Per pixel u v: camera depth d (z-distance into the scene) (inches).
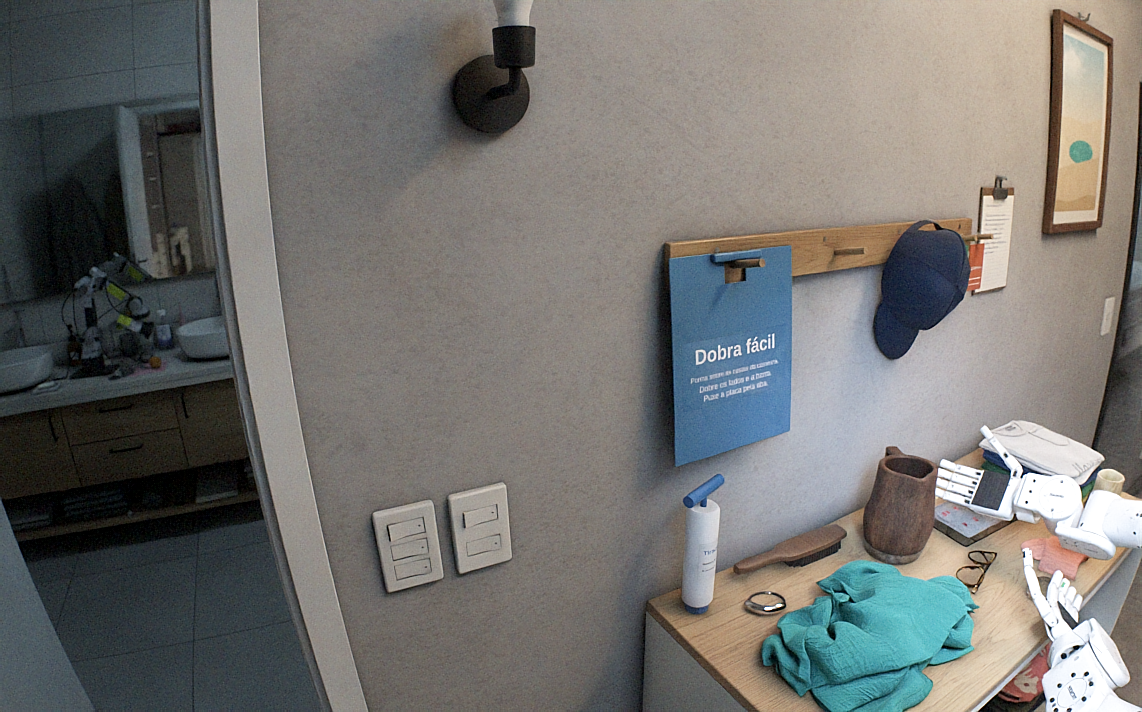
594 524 37.30
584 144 31.36
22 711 45.18
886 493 40.94
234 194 24.24
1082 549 34.70
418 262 29.03
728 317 36.76
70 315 100.28
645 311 35.35
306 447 28.53
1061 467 44.94
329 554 30.19
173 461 98.48
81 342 92.38
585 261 32.94
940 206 45.98
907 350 46.28
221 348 100.01
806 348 42.07
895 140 41.86
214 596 88.76
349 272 27.69
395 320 29.17
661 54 32.07
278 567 33.01
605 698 41.74
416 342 29.87
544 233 31.54
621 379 35.68
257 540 104.46
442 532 32.83
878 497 41.63
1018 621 33.98
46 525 92.67
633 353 35.64
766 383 38.95
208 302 112.38
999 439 50.68
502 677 37.07
